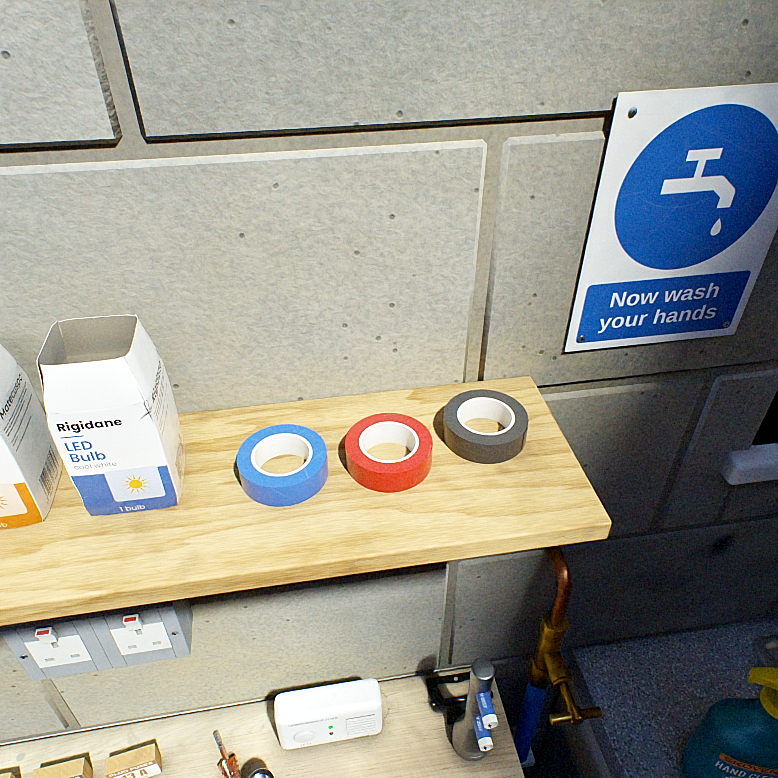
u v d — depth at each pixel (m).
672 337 0.548
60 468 0.463
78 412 0.379
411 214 0.445
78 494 0.450
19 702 0.730
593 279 0.499
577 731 0.871
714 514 0.724
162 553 0.411
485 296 0.501
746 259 0.510
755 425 0.641
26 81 0.360
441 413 0.513
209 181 0.410
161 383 0.419
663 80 0.417
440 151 0.421
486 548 0.423
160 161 0.400
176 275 0.445
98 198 0.405
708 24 0.401
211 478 0.460
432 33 0.378
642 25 0.395
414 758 0.755
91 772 0.741
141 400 0.383
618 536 0.727
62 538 0.421
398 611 0.741
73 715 0.769
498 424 0.503
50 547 0.415
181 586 0.397
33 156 0.388
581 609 0.805
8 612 0.385
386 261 0.464
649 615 0.841
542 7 0.379
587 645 0.872
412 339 0.510
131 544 0.416
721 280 0.519
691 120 0.433
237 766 0.737
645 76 0.414
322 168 0.416
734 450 0.660
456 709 0.794
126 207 0.411
